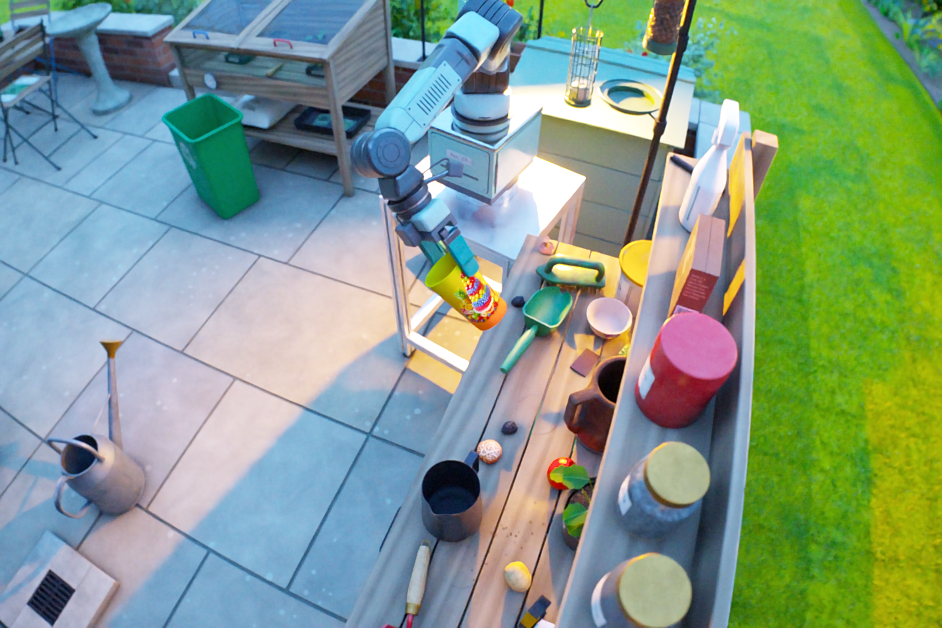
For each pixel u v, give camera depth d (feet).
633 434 2.133
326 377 6.627
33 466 5.506
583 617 1.658
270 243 8.193
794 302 7.938
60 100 11.685
